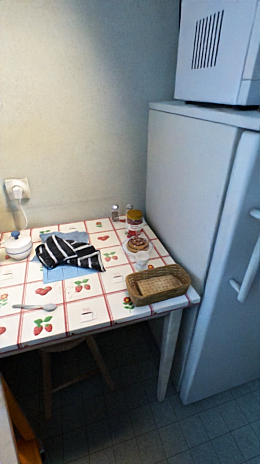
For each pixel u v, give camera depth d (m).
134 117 0.956
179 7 0.777
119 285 0.743
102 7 0.756
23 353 1.298
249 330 0.835
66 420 1.033
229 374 0.993
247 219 0.542
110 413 1.055
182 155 0.715
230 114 0.494
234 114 0.485
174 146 0.755
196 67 0.653
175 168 0.772
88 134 0.939
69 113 0.882
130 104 0.927
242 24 0.483
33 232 1.018
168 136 0.785
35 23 0.730
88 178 1.030
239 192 0.506
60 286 0.740
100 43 0.802
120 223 1.080
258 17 0.446
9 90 0.796
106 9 0.761
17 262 0.843
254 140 0.447
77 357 1.278
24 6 0.704
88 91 0.863
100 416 1.045
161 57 0.875
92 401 1.096
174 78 0.924
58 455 0.933
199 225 0.682
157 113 0.840
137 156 1.043
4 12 0.698
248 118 0.448
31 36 0.743
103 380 1.176
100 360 1.038
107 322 0.630
